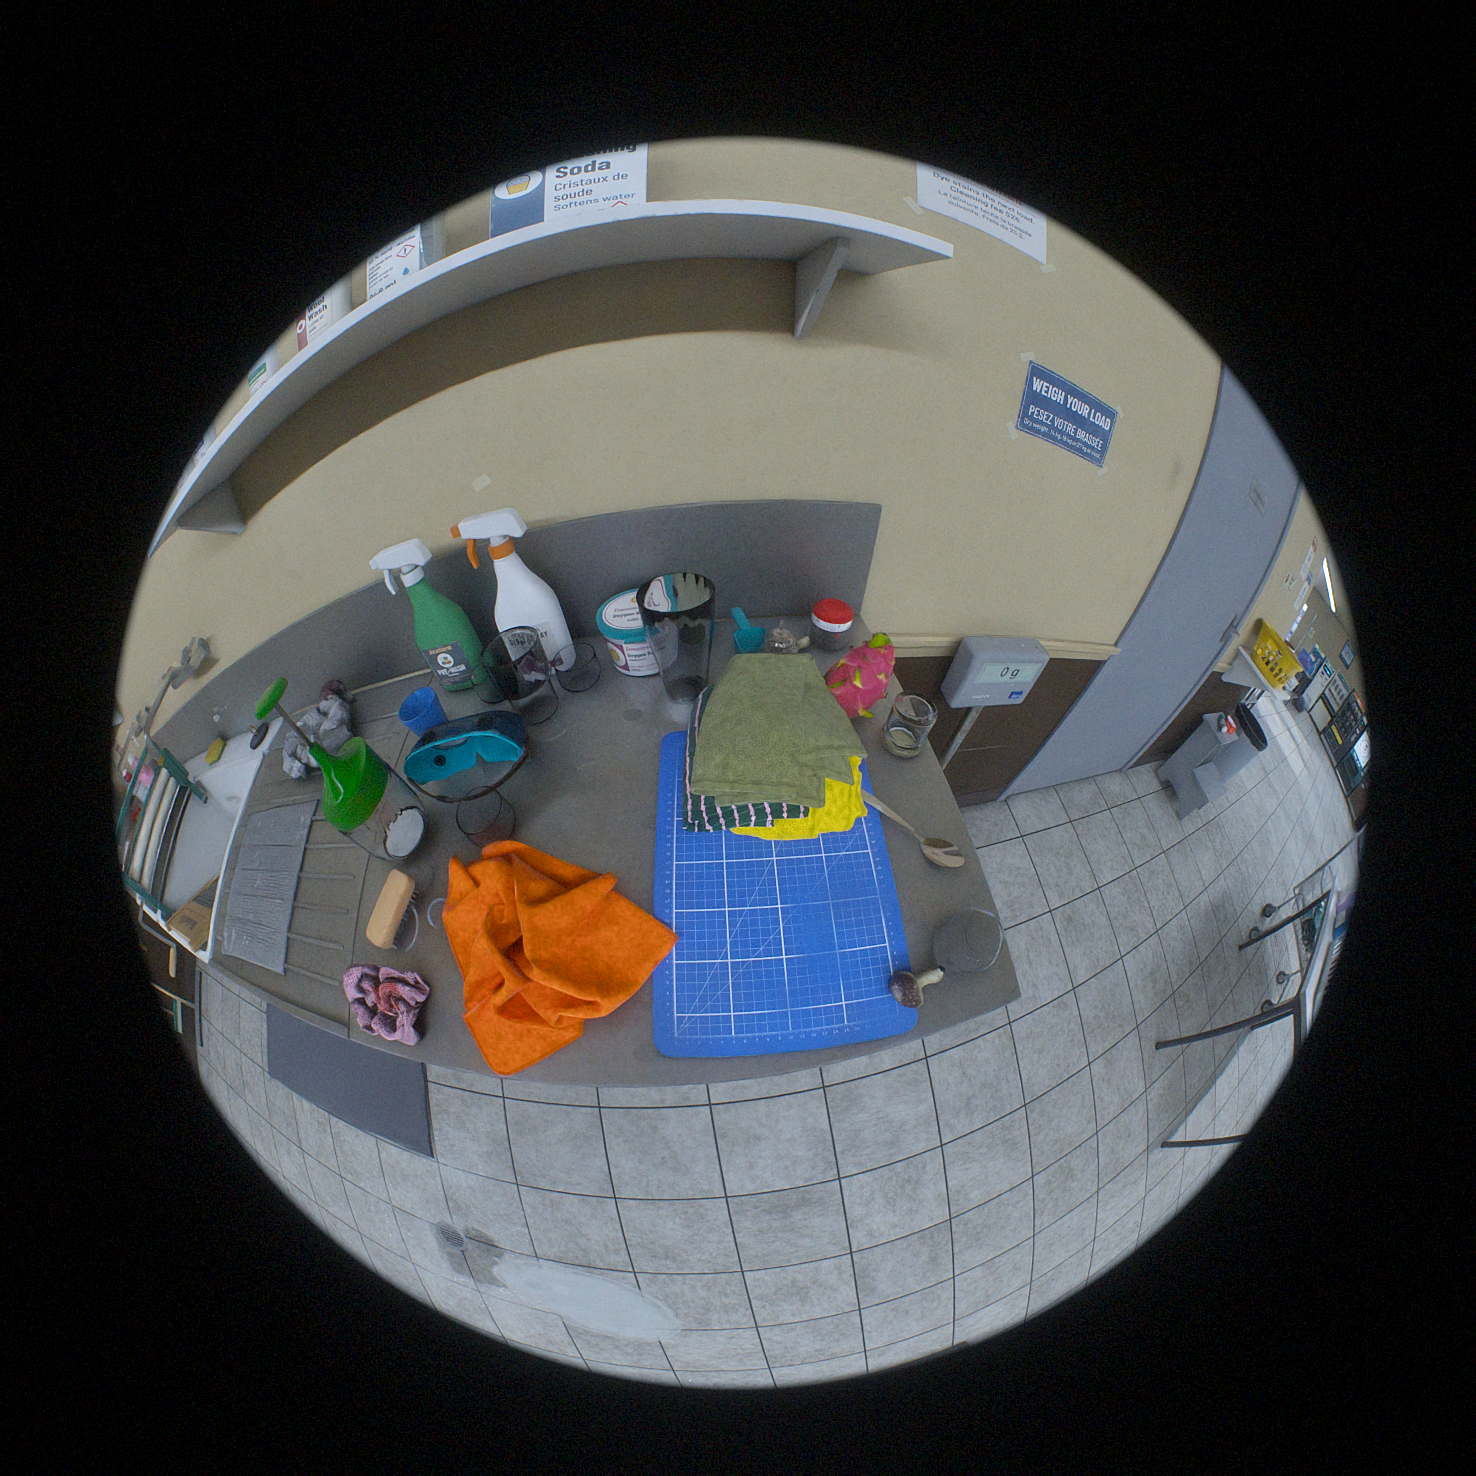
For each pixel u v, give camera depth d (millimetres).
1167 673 918
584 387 322
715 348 308
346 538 360
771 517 505
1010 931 1148
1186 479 345
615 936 351
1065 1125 685
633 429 383
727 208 90
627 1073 284
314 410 170
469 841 411
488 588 510
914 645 728
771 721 389
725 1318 360
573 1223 584
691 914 372
